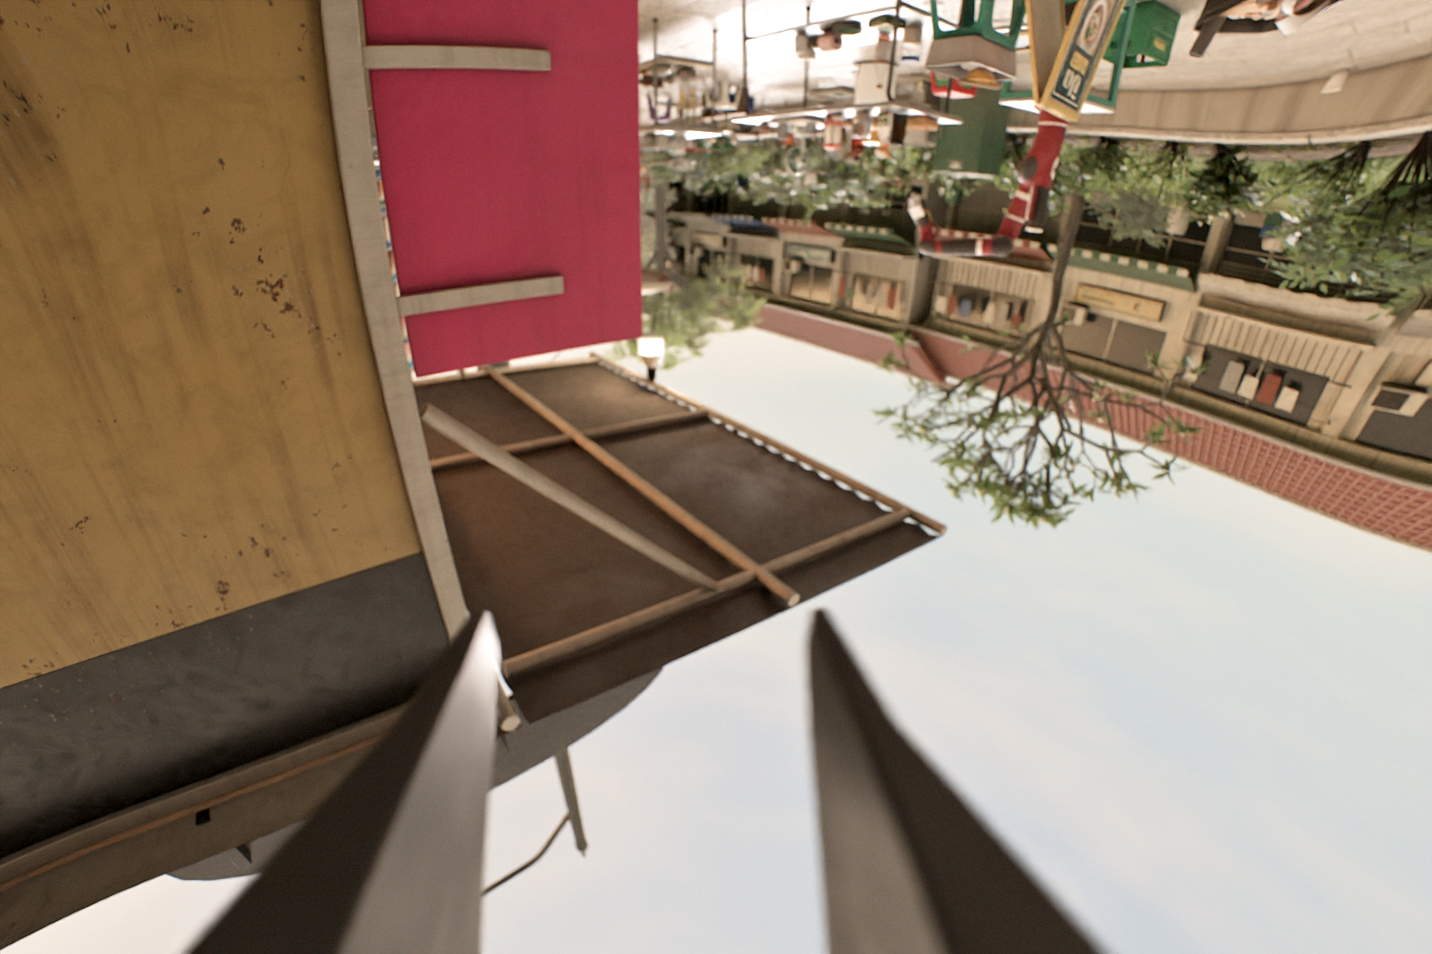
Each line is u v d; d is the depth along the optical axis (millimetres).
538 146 559
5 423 378
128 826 568
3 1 298
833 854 90
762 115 2931
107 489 450
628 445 1715
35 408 389
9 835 498
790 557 1154
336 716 708
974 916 56
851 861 82
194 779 614
